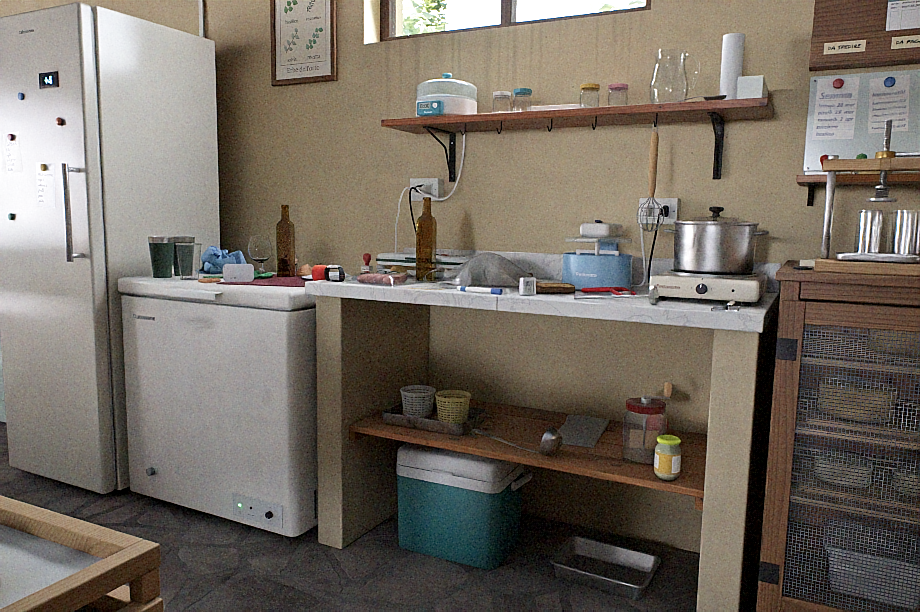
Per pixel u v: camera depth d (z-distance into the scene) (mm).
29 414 2738
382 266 2457
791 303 1561
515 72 2413
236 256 2781
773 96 2052
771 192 2083
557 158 2377
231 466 2355
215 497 2407
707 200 2169
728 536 1698
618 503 2407
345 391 2224
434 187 2550
